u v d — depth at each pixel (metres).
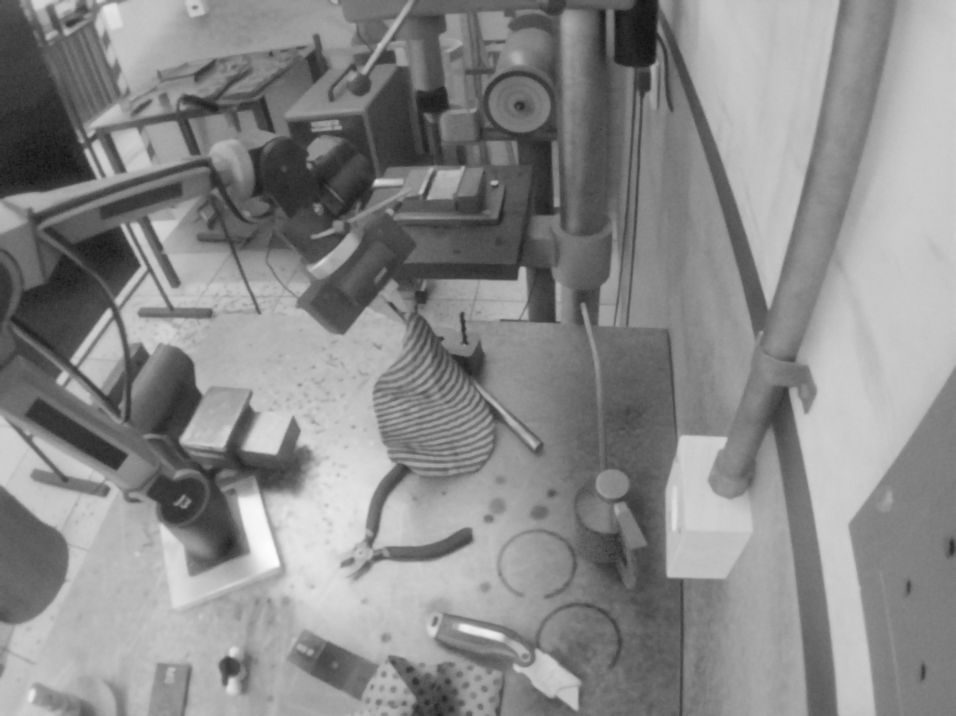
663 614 0.546
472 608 0.574
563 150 0.858
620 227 2.280
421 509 0.661
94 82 4.055
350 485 0.692
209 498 0.582
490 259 0.881
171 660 0.550
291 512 0.672
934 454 0.131
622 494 0.535
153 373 0.669
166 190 0.424
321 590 0.601
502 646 0.524
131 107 2.005
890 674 0.135
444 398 0.697
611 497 0.534
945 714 0.104
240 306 2.416
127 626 0.578
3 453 1.968
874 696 0.140
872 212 0.205
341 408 0.777
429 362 0.669
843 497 0.224
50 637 0.566
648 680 0.502
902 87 0.171
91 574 0.626
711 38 0.499
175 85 2.077
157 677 0.530
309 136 1.771
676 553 0.387
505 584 0.589
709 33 0.506
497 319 2.192
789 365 0.278
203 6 2.104
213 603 0.596
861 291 0.218
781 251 0.327
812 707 0.216
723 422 0.463
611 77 2.165
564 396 0.753
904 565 0.140
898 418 0.182
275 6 2.122
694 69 0.600
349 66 1.855
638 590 0.567
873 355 0.205
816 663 0.223
